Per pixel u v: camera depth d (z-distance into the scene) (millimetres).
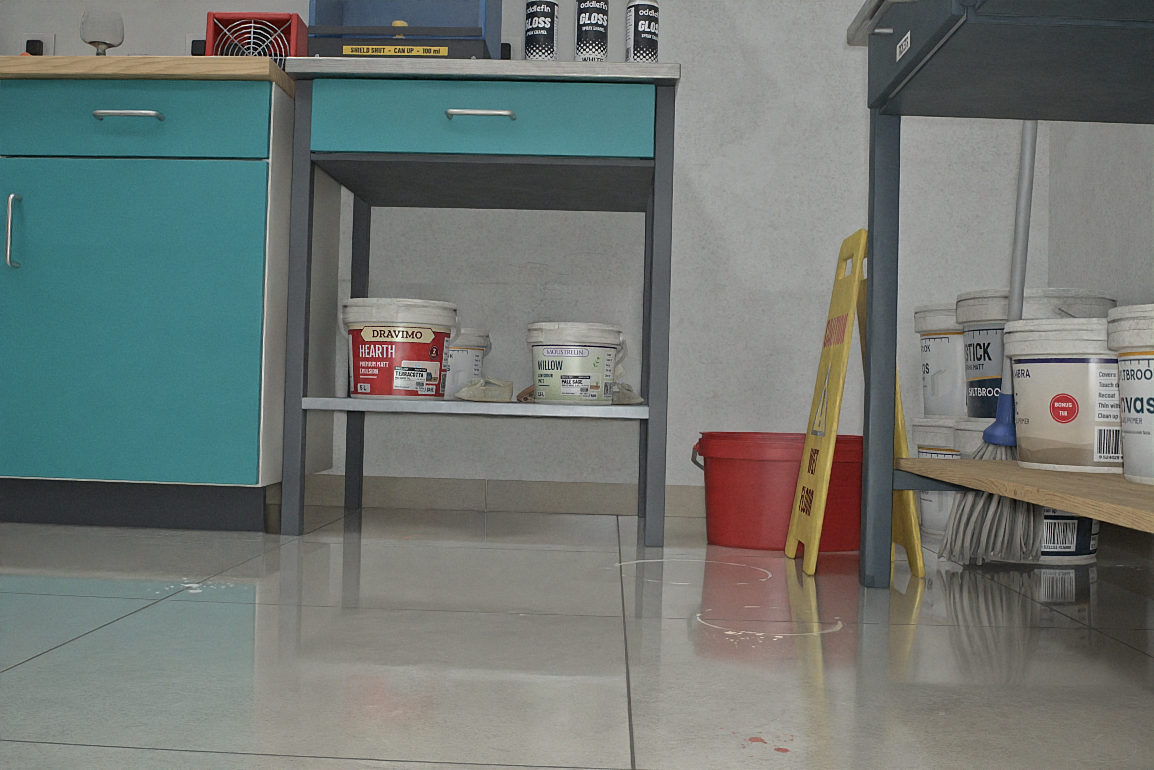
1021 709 1045
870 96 1687
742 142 2718
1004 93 1567
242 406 2145
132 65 2130
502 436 2723
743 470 2145
